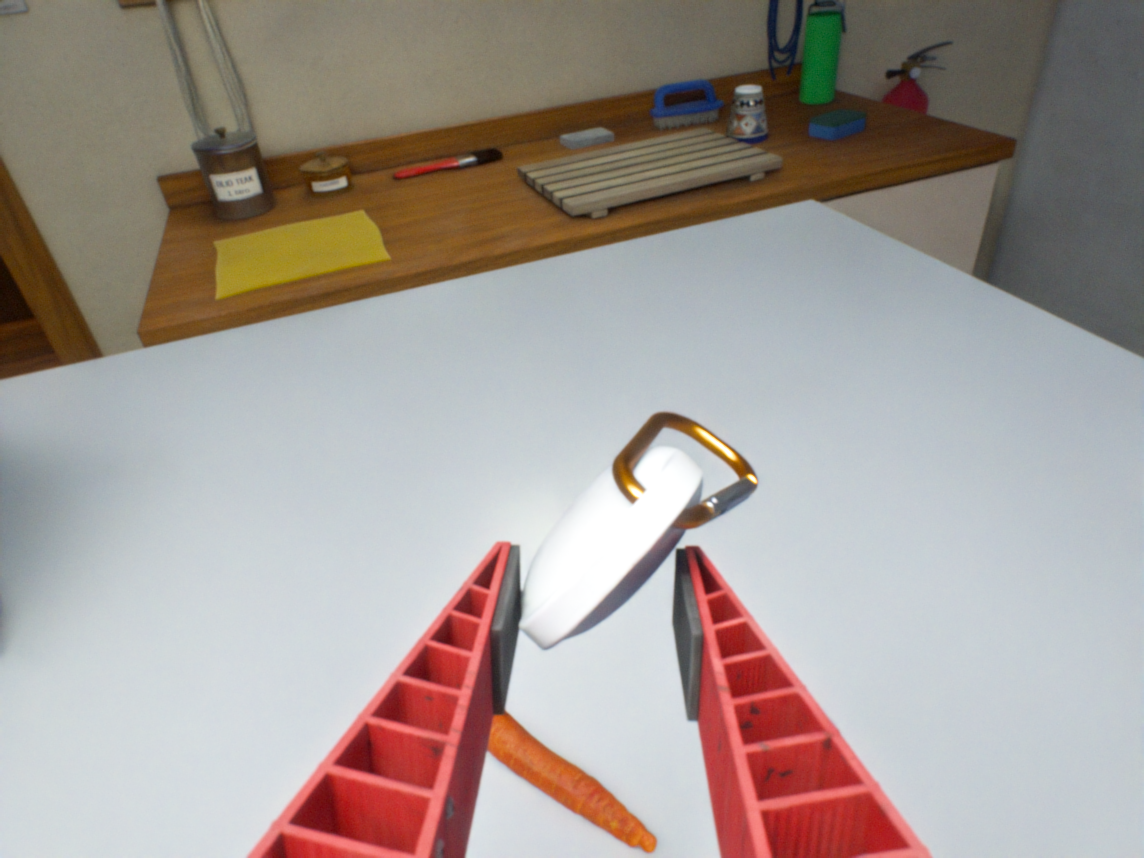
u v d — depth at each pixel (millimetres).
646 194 1240
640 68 1660
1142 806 391
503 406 752
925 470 618
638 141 1572
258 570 592
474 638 132
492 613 134
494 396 769
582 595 128
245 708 489
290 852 89
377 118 1537
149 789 449
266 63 1424
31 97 1334
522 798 424
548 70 1598
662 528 128
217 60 1341
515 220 1254
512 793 427
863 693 458
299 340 911
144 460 731
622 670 487
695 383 755
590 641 508
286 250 1234
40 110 1348
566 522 154
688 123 1644
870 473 621
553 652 503
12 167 1379
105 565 613
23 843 429
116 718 492
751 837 88
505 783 432
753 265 968
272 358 879
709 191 1284
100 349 1596
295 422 763
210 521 647
